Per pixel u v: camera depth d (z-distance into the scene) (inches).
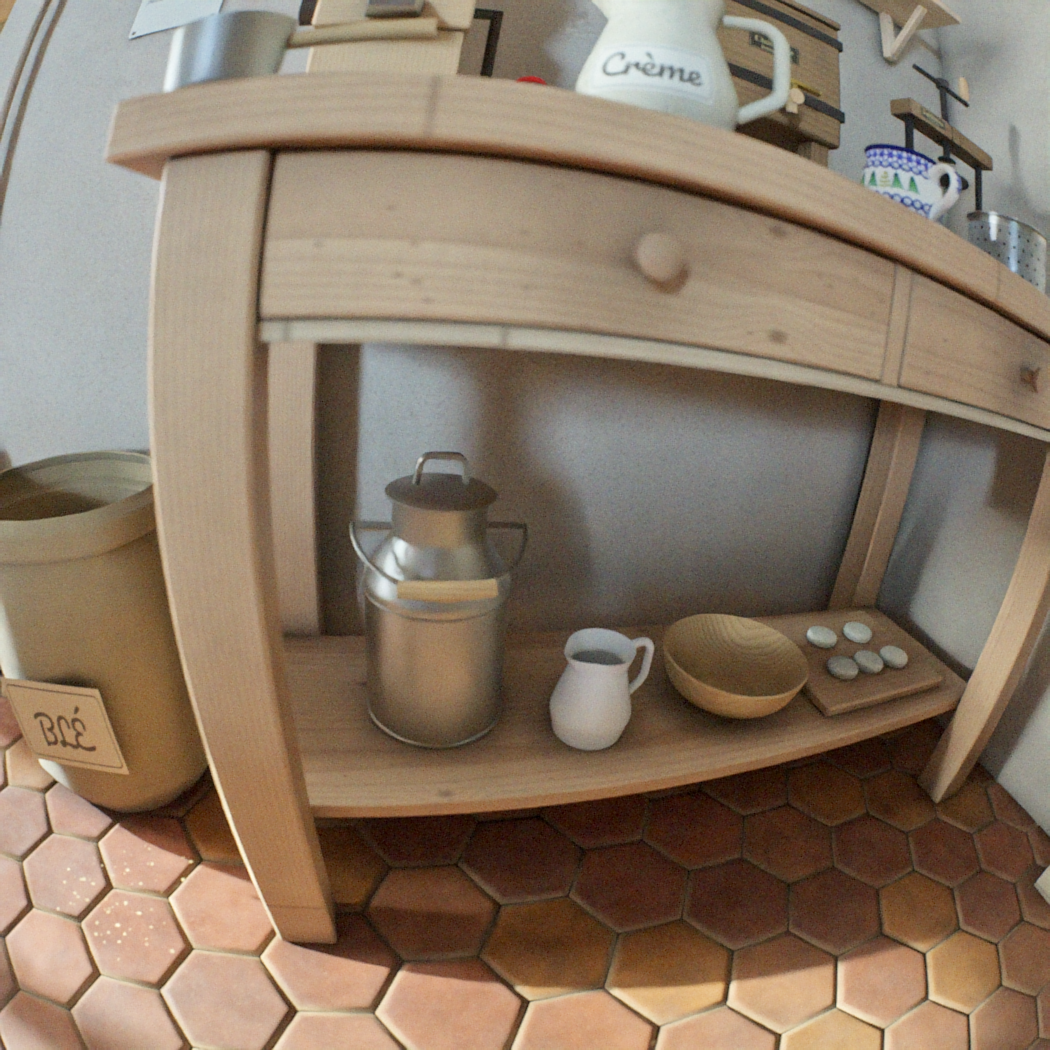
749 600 48.05
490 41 21.03
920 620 46.94
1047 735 30.98
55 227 24.40
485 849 30.81
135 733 25.17
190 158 10.86
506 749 28.14
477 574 25.76
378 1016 19.75
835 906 26.69
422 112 11.27
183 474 13.96
